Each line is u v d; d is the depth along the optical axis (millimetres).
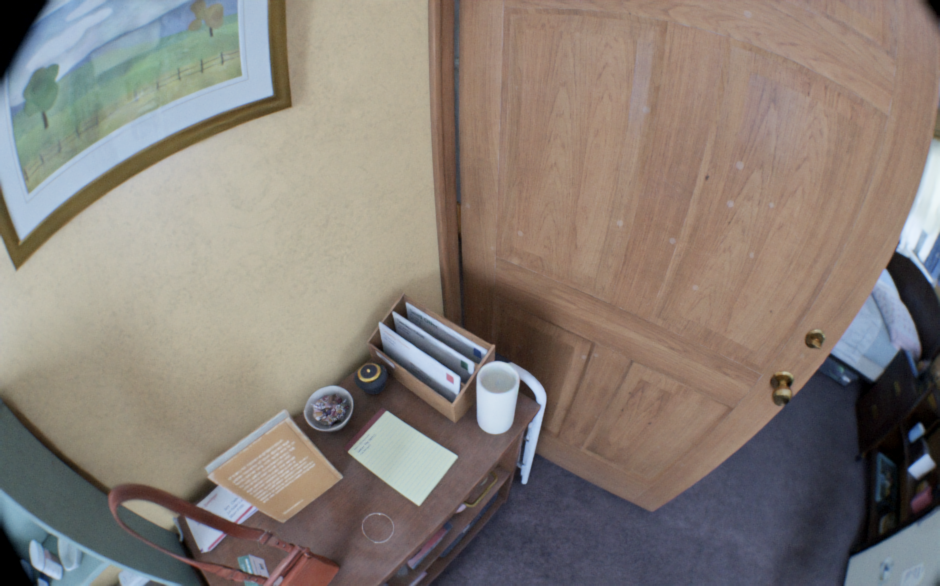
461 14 543
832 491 973
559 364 991
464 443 646
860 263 337
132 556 203
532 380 699
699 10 312
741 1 255
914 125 137
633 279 693
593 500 1231
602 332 826
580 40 466
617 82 481
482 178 783
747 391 632
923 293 956
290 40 345
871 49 135
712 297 594
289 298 580
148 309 336
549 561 1035
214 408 496
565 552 1061
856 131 244
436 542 761
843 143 274
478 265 962
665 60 406
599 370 903
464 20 550
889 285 1346
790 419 1407
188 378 432
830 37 185
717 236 526
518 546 1090
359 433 642
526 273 872
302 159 482
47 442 147
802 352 496
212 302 441
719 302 588
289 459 436
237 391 537
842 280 378
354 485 559
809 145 324
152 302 340
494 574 999
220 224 407
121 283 283
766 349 561
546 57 523
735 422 693
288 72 364
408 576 703
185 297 393
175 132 273
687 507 1148
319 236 583
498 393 568
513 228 817
